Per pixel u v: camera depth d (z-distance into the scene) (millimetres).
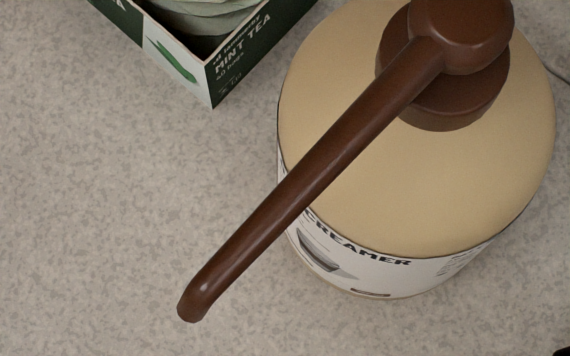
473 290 421
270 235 227
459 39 233
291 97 306
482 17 234
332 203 300
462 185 288
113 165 431
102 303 418
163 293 419
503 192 295
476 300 420
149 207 427
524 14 449
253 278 421
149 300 418
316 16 447
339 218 303
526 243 425
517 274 422
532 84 299
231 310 418
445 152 281
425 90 260
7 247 423
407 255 309
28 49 443
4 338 414
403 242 300
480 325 417
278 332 416
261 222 227
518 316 418
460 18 234
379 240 302
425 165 283
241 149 433
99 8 442
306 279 421
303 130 300
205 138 434
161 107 437
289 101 307
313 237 347
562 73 443
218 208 427
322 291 420
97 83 439
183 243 424
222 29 425
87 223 426
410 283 364
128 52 443
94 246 423
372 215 296
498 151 288
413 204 291
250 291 420
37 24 445
